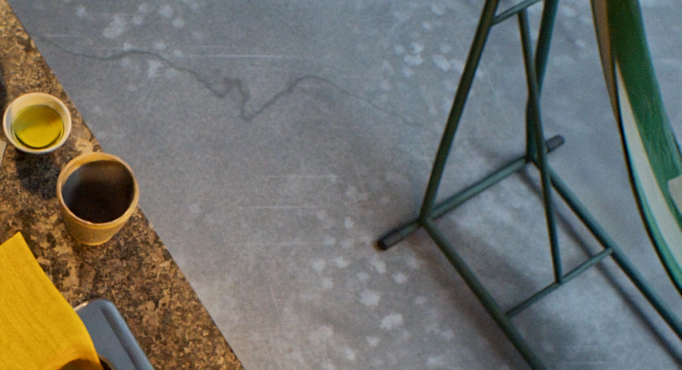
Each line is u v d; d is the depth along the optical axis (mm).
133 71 1735
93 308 668
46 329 657
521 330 1570
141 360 654
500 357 1549
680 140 1742
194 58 1754
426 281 1597
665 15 1859
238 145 1684
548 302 1594
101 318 667
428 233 1592
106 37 1762
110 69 1734
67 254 687
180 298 679
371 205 1650
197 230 1611
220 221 1620
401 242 1624
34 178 711
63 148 723
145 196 1632
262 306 1561
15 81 745
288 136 1697
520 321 1577
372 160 1687
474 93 1758
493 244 1632
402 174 1679
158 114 1700
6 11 772
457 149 1706
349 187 1662
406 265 1607
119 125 1686
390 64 1774
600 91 1776
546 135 1729
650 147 1227
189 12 1796
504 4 1847
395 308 1573
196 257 1590
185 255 1591
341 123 1715
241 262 1591
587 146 1725
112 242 693
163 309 674
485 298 1532
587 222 1605
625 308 1597
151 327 668
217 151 1676
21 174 712
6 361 645
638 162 1228
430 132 1718
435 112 1736
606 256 1635
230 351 665
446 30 1814
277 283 1580
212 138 1686
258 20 1798
